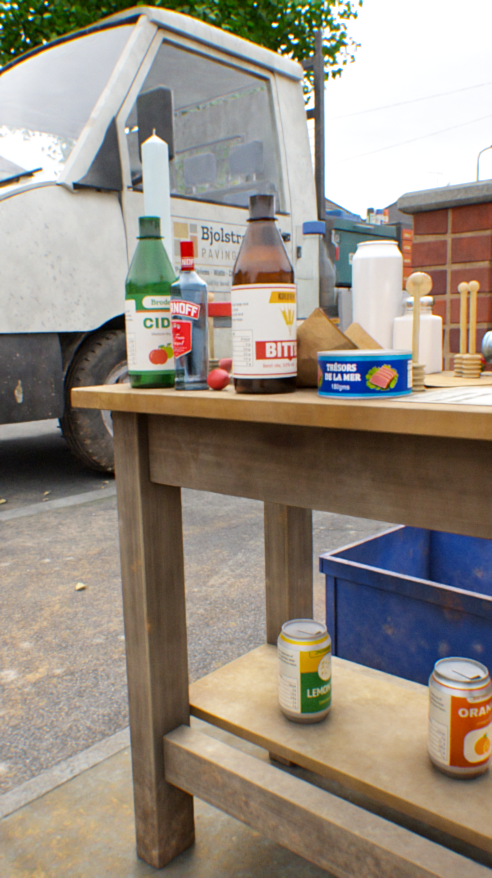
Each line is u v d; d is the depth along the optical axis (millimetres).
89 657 1526
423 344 908
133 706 898
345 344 693
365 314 944
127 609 877
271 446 712
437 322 921
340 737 849
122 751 1178
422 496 612
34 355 2942
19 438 4853
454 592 1038
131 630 878
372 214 5589
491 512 574
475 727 746
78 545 2345
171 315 751
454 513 595
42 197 2941
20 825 1006
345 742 838
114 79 3201
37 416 2993
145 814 914
